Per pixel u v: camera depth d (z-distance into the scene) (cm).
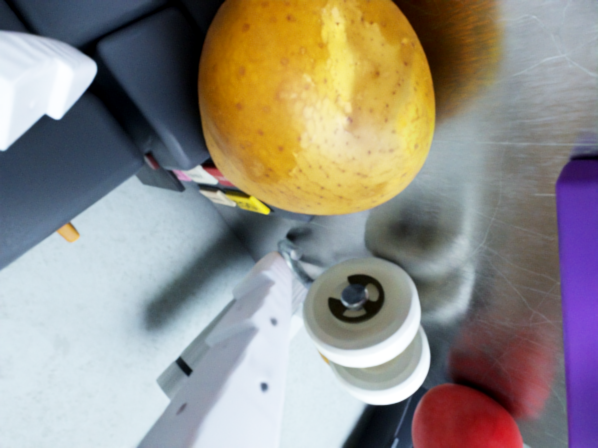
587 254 9.4
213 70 7.4
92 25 10.4
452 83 9.9
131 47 11.2
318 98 7.2
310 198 9.4
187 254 35.0
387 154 8.2
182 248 34.6
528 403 19.9
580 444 16.7
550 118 8.8
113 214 29.7
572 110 8.4
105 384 31.6
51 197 10.4
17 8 9.4
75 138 10.6
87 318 29.7
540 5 7.4
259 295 5.3
